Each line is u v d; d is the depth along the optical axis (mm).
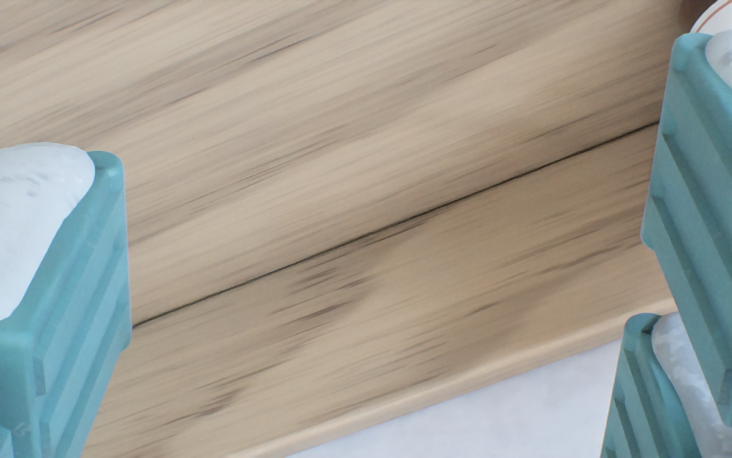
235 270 347
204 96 284
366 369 328
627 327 118
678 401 109
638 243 315
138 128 288
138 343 356
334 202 329
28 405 94
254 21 267
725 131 95
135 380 352
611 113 320
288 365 337
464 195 338
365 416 325
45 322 95
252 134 299
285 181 317
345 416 326
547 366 324
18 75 266
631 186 321
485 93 303
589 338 313
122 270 114
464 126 312
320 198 326
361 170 319
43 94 272
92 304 107
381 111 301
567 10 283
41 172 106
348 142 308
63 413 99
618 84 310
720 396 93
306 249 345
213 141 298
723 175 93
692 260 102
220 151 301
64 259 99
